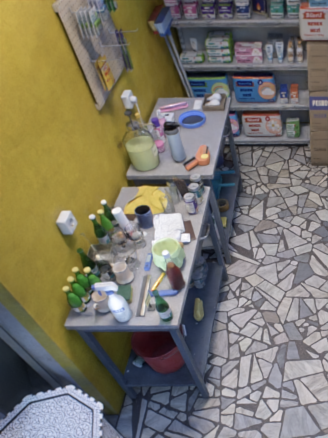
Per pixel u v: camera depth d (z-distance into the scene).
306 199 3.965
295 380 2.903
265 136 4.357
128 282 2.299
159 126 2.940
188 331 2.920
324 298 3.303
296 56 3.885
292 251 3.587
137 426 2.723
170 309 2.144
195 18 3.541
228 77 4.159
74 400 2.213
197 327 2.938
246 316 3.208
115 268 2.281
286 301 3.287
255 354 3.021
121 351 2.806
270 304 3.271
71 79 2.276
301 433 2.692
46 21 2.076
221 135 3.092
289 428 2.711
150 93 3.293
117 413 2.757
